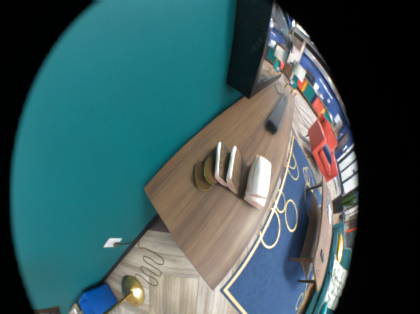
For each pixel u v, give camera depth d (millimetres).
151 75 174
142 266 806
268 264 688
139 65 136
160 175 425
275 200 818
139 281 773
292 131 1023
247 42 137
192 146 444
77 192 188
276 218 776
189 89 282
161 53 142
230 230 354
